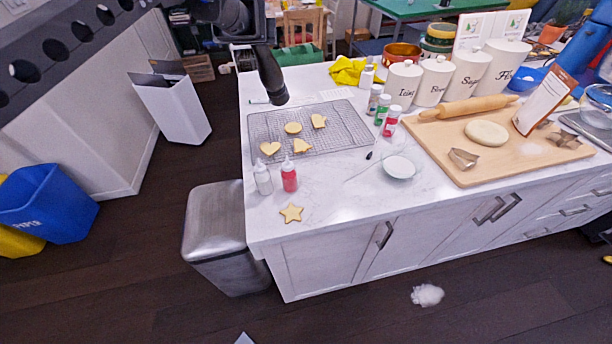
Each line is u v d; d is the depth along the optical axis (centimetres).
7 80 15.2
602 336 112.1
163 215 166.2
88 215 160.0
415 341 112.7
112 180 166.0
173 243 151.2
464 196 62.4
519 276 131.7
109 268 141.2
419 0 253.2
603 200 107.3
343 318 120.1
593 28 86.8
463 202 70.0
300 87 105.0
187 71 291.3
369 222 61.0
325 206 60.7
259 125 86.0
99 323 121.5
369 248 82.1
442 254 114.0
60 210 139.7
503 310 120.6
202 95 282.7
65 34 17.5
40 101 117.9
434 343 112.0
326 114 89.7
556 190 82.9
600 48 90.4
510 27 98.8
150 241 152.6
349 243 75.6
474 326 116.2
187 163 202.0
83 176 157.8
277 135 81.6
